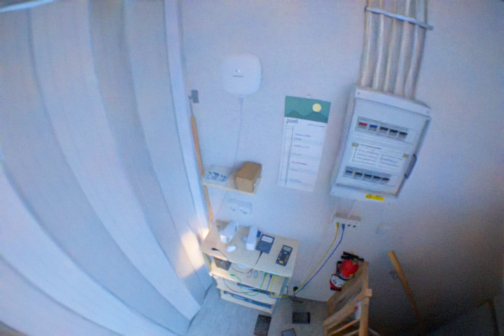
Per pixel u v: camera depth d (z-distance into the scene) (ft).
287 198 3.012
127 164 1.959
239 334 4.069
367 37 1.446
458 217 2.038
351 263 3.036
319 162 2.474
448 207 2.051
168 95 2.382
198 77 2.371
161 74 2.164
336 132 2.201
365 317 2.327
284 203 3.089
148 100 2.150
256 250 3.301
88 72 1.228
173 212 3.163
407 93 1.562
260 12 1.702
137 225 2.254
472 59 1.013
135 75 1.869
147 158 2.384
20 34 0.530
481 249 2.053
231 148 2.836
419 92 1.555
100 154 1.605
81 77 1.189
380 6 1.215
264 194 3.119
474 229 1.971
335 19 1.510
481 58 0.931
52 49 0.852
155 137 2.431
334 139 2.257
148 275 2.619
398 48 1.416
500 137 1.180
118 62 1.558
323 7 1.476
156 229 2.627
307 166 2.567
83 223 1.498
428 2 0.937
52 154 1.129
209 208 3.619
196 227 3.869
